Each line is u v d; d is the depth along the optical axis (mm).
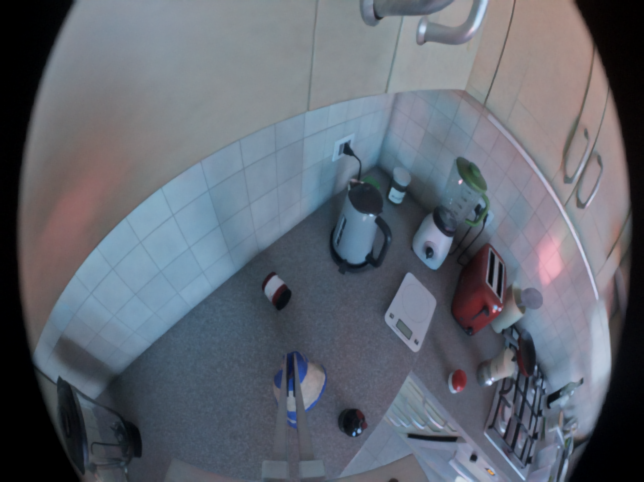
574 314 276
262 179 506
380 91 108
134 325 338
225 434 362
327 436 409
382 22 73
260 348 510
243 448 354
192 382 410
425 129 757
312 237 742
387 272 706
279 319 565
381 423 1111
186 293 474
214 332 504
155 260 342
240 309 559
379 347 557
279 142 481
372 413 451
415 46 105
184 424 338
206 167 357
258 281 618
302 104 74
